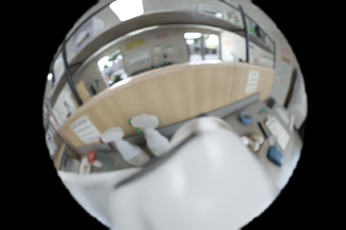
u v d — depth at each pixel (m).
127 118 0.349
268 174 0.123
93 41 0.156
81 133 0.294
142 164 0.338
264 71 0.399
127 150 0.264
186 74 0.306
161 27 2.446
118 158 0.381
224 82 0.372
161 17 0.234
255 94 0.502
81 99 0.277
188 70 0.298
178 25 2.472
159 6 0.825
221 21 0.248
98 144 0.366
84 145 0.354
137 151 0.295
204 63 0.288
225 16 0.216
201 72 0.314
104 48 2.118
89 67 2.403
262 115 0.417
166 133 0.442
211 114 0.452
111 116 0.317
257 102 0.542
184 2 0.717
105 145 0.384
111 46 2.390
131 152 0.275
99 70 2.824
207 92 0.382
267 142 0.257
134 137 0.401
